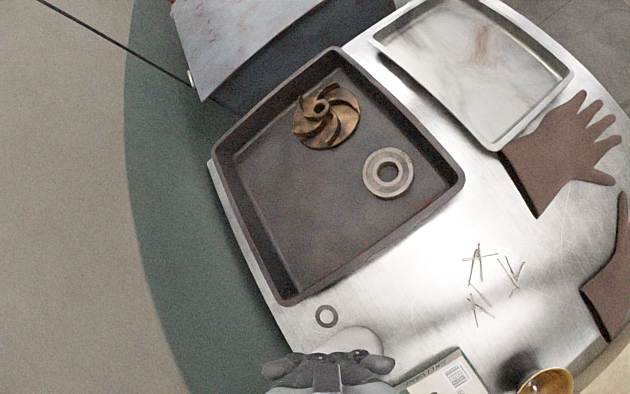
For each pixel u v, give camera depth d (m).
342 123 0.417
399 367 0.306
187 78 0.785
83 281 0.182
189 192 0.445
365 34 0.453
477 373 0.255
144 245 0.286
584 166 0.244
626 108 0.709
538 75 0.302
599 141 0.237
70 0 0.342
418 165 0.361
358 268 0.365
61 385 0.098
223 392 0.234
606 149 0.227
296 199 0.428
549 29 0.985
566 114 0.265
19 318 0.098
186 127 0.582
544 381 0.202
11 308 0.095
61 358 0.115
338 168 0.410
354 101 0.418
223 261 0.409
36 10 0.222
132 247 0.267
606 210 0.224
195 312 0.290
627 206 0.196
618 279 0.180
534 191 0.266
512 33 0.326
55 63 0.259
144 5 0.832
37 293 0.128
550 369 0.180
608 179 0.219
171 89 0.627
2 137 0.142
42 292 0.133
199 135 0.619
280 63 0.547
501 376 0.243
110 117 0.350
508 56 0.329
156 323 0.231
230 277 0.397
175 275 0.302
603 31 0.784
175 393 0.187
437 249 0.327
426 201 0.346
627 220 0.194
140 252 0.274
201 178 0.510
